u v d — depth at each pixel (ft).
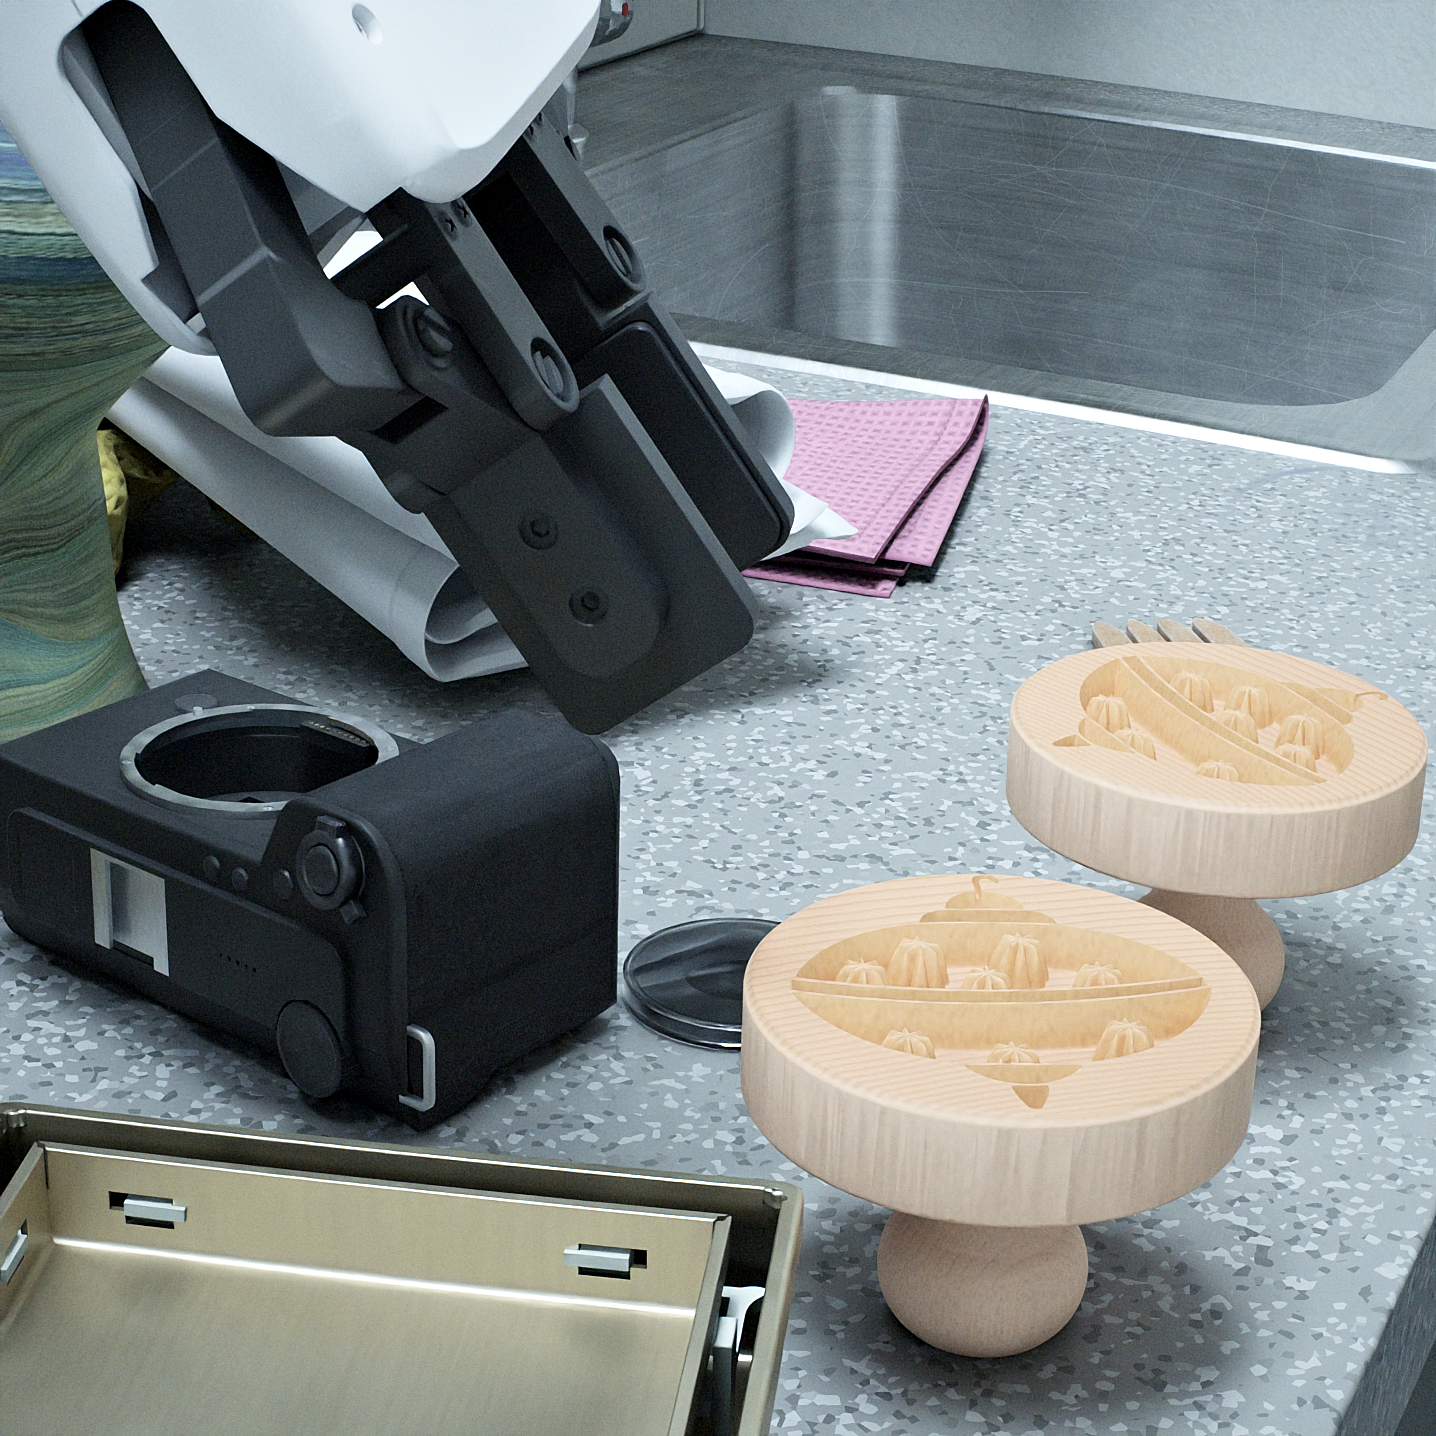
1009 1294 1.477
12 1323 1.248
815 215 4.727
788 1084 1.413
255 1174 1.285
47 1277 1.283
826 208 4.738
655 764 2.196
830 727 2.271
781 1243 1.245
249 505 2.338
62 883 1.801
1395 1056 1.809
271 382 1.174
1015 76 4.896
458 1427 1.196
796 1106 1.411
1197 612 2.530
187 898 1.724
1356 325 4.473
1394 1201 1.651
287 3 1.150
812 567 2.587
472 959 1.694
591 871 1.767
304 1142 1.308
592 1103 1.735
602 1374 1.235
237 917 1.699
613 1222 1.270
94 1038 1.784
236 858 1.701
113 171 1.191
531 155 1.385
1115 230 4.607
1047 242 4.661
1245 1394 1.476
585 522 1.311
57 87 1.181
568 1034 1.812
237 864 1.701
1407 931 1.971
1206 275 4.560
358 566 2.250
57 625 2.066
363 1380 1.224
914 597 2.541
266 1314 1.266
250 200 1.178
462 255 1.266
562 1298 1.285
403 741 1.869
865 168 4.741
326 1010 1.669
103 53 1.197
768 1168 1.673
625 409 1.321
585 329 1.411
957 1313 1.480
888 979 1.521
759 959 1.494
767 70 4.812
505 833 1.697
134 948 1.788
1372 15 4.656
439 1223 1.281
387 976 1.639
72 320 1.913
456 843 1.666
